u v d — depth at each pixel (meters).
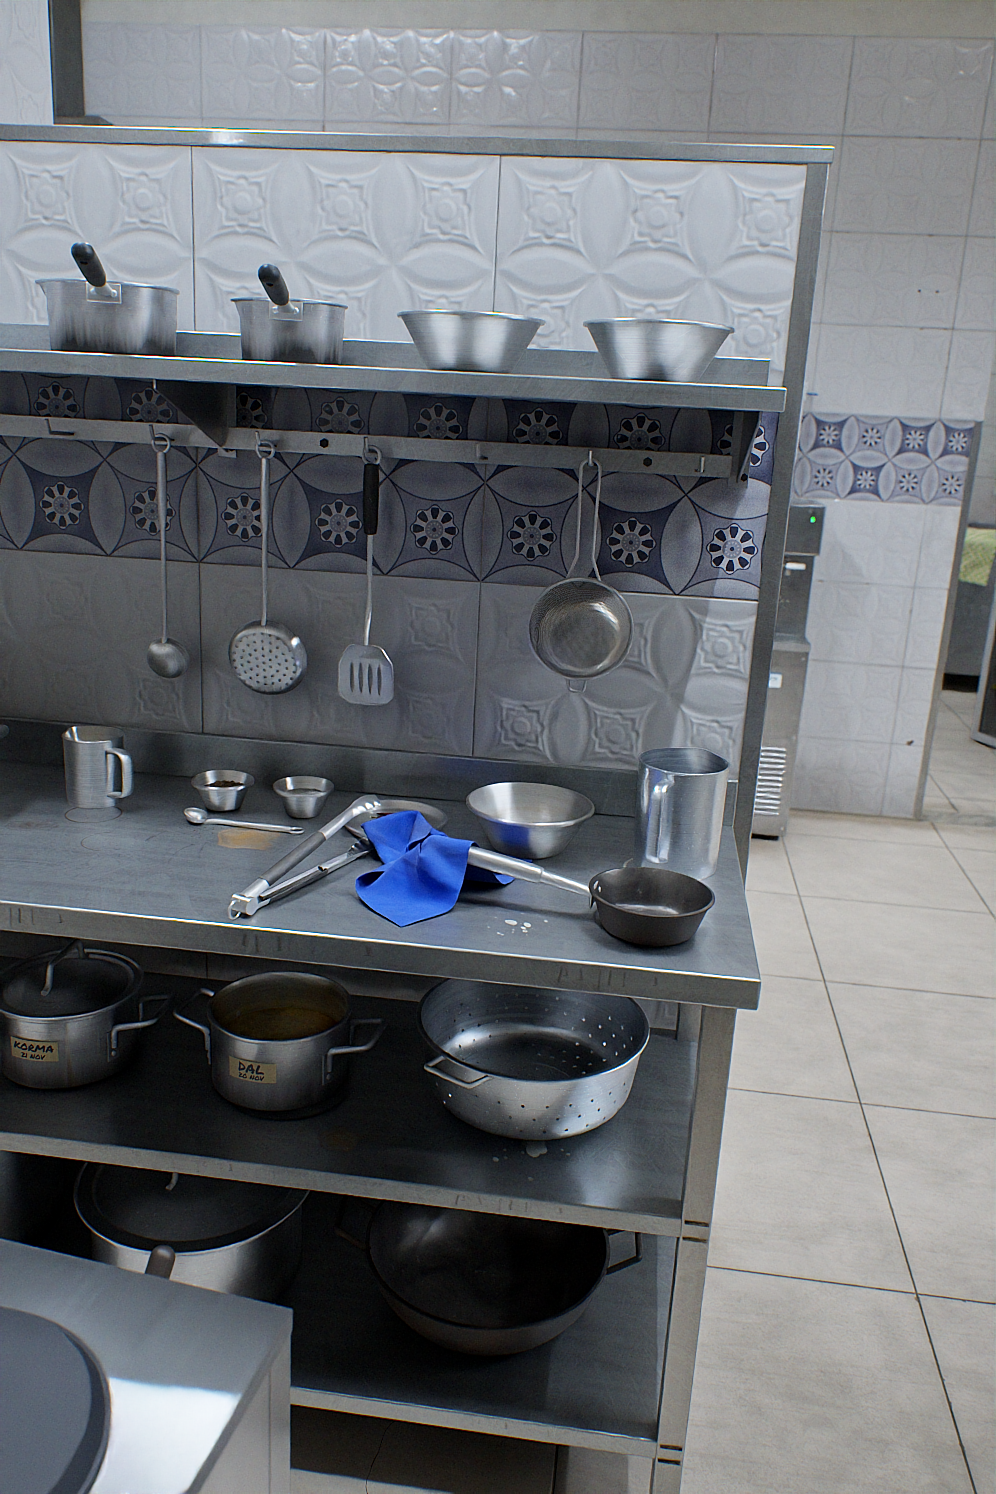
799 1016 3.019
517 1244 1.901
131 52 4.195
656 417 1.717
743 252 1.643
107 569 1.886
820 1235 2.208
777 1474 1.702
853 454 4.244
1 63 1.835
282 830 1.710
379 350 1.728
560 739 1.865
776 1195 2.315
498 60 4.051
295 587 1.854
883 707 4.472
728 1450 1.737
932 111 3.925
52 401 1.825
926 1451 1.753
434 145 1.655
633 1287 1.840
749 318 1.665
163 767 1.935
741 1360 1.905
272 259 1.726
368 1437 1.727
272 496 1.820
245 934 1.406
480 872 1.529
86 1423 0.849
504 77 4.063
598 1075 1.529
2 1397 0.867
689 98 4.007
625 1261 1.717
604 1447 1.580
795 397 1.683
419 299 1.715
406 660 1.863
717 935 1.448
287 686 1.831
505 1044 1.808
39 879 1.506
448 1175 1.527
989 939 3.538
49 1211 1.878
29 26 1.904
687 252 1.652
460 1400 1.614
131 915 1.420
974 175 3.959
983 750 5.640
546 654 1.733
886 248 4.052
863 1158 2.447
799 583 4.136
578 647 1.717
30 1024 1.637
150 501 1.847
